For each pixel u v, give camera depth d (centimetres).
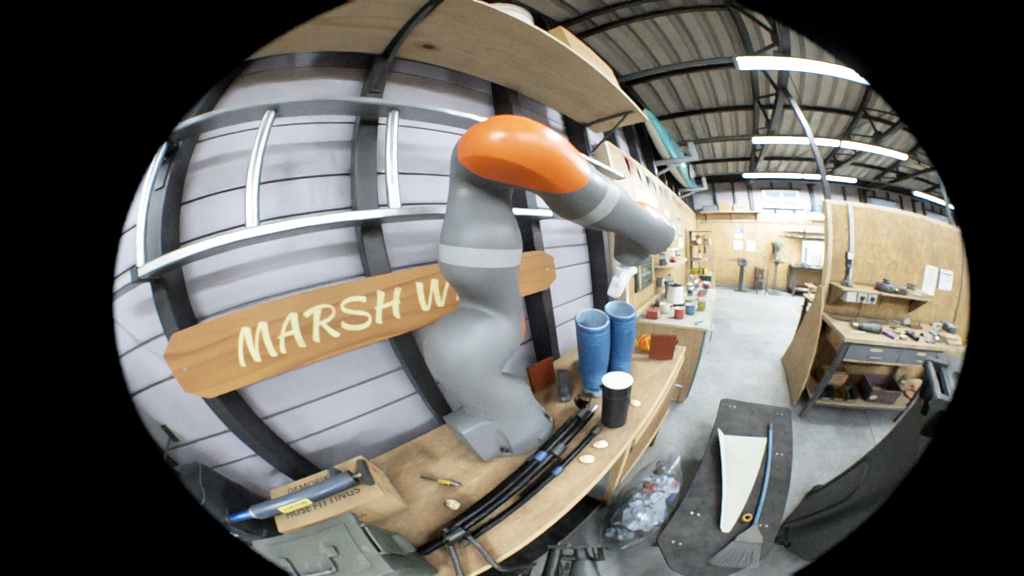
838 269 87.4
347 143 33.7
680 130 239.9
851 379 77.8
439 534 19.2
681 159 171.1
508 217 33.0
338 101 17.7
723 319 305.8
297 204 30.9
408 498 27.9
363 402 47.5
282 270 31.9
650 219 41.3
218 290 19.6
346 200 39.7
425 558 11.9
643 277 161.3
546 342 91.0
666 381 67.5
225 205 16.5
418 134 46.7
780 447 59.0
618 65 113.1
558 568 22.8
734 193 398.9
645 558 32.5
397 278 44.2
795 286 357.6
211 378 13.0
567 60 35.8
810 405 84.3
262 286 28.5
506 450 45.4
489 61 34.0
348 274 44.4
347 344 37.0
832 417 70.2
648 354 88.0
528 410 47.4
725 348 221.6
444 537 17.1
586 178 30.1
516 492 30.9
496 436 44.0
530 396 49.5
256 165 13.8
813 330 109.8
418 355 51.1
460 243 29.9
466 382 36.2
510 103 56.2
